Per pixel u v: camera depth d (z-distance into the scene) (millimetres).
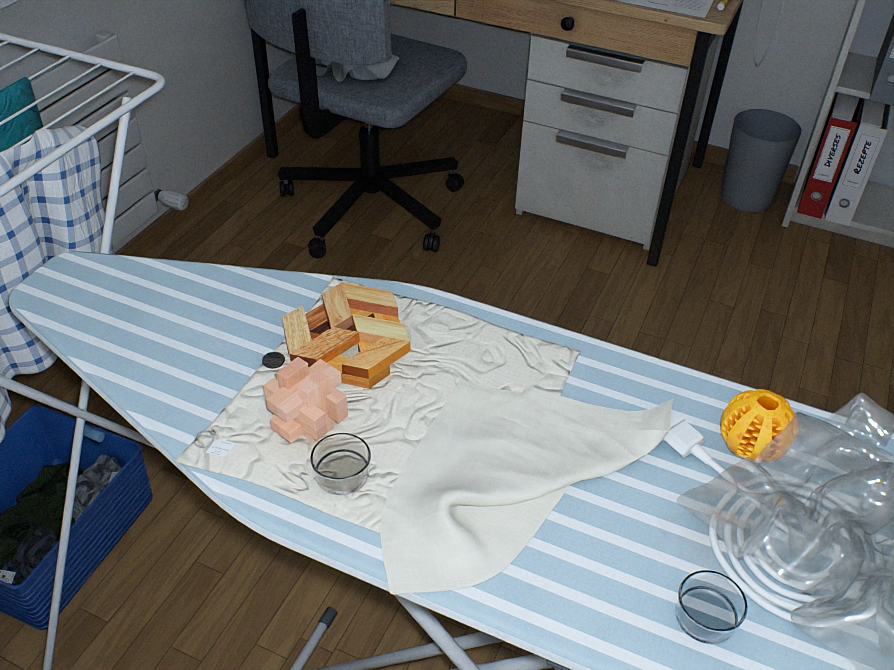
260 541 1806
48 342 942
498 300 2389
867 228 2570
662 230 2426
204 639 1643
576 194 2533
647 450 823
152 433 846
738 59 2702
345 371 884
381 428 856
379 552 753
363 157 2552
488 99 3156
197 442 836
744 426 800
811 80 2647
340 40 2048
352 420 862
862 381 2195
